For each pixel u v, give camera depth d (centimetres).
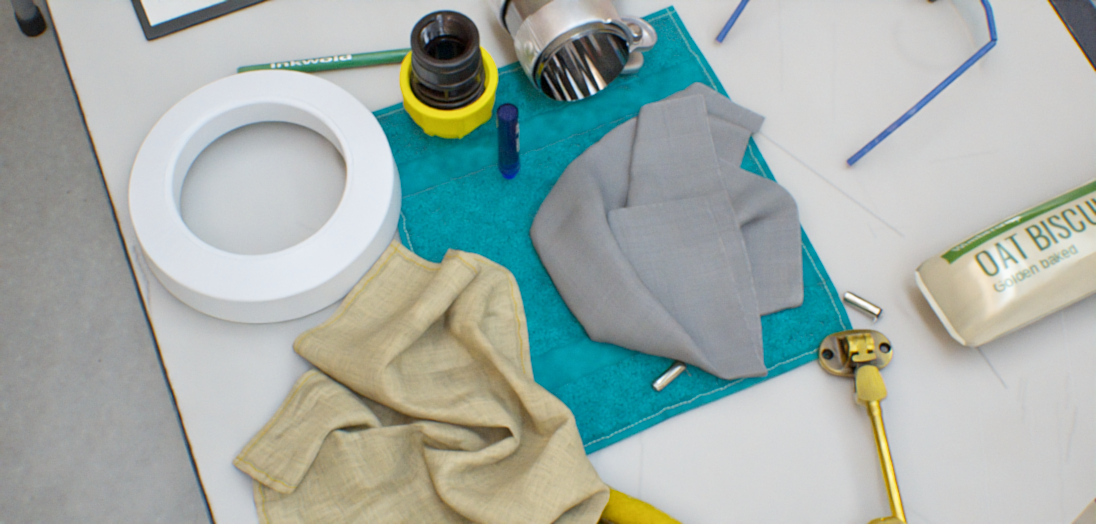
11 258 191.4
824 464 102.6
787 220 109.7
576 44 115.5
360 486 100.1
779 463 102.6
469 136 113.1
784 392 104.8
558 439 98.1
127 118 114.3
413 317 102.1
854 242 109.8
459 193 111.0
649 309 103.0
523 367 104.9
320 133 111.8
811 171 112.3
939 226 110.3
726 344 105.3
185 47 117.0
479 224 109.9
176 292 107.0
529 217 110.2
